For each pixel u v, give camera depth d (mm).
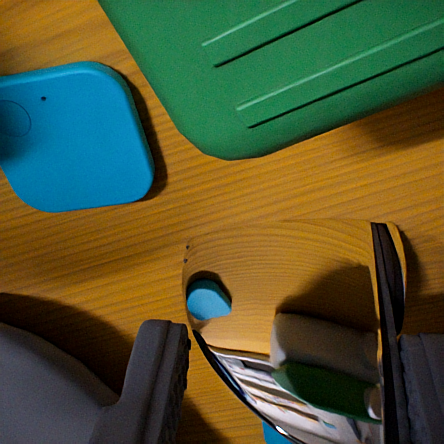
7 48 124
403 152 134
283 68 57
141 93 129
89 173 138
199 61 57
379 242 144
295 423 115
